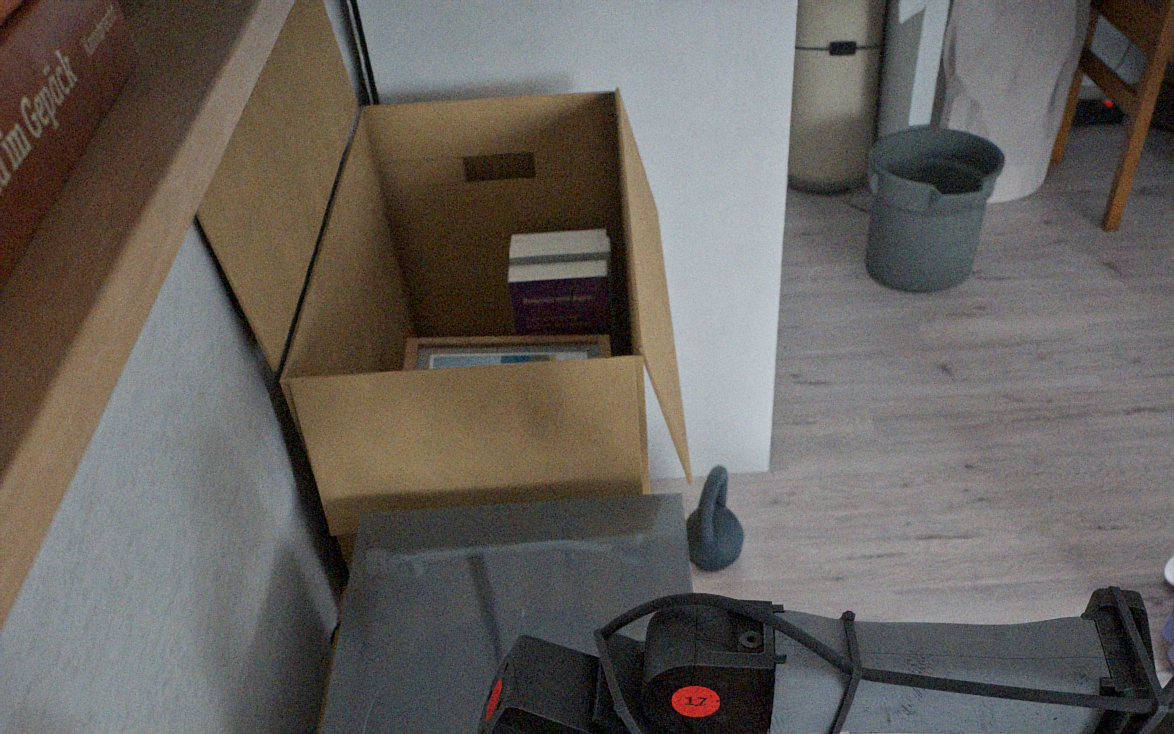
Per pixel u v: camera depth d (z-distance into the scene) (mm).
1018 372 2218
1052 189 2731
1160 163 2802
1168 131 2923
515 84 1473
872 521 1935
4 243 303
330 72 1269
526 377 989
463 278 1571
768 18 1427
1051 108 2555
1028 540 1887
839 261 2538
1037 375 2208
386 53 1433
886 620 1775
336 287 1185
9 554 244
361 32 1549
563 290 1398
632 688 578
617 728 560
